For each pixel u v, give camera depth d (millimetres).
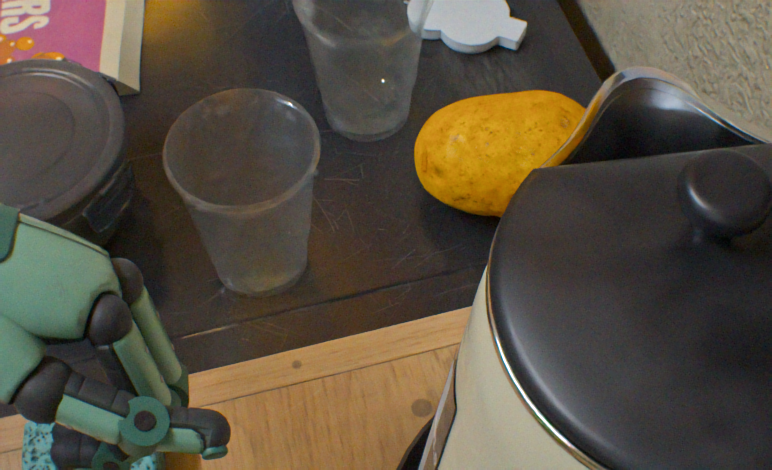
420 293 603
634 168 293
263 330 591
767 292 264
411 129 671
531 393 259
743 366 253
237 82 698
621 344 259
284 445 487
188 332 592
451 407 324
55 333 297
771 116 571
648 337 259
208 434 303
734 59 597
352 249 621
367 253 619
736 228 257
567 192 287
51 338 297
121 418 296
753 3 561
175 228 632
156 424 298
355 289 605
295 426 492
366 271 612
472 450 306
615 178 289
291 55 711
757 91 580
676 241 274
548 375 258
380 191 644
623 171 292
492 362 279
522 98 591
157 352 328
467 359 304
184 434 301
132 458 328
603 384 254
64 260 302
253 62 708
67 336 298
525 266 275
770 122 574
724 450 244
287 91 692
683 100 321
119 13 728
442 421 340
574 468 260
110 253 623
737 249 272
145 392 313
